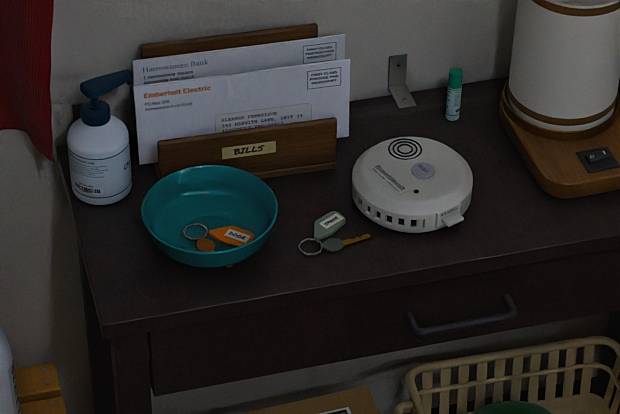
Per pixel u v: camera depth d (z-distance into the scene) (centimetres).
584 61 187.6
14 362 219.1
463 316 190.5
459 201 185.6
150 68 190.9
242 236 182.3
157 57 190.4
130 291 178.9
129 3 188.7
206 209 187.3
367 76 204.2
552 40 186.5
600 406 241.5
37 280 211.2
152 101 187.9
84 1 187.1
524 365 246.1
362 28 199.4
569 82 189.5
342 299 183.7
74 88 194.1
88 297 207.4
